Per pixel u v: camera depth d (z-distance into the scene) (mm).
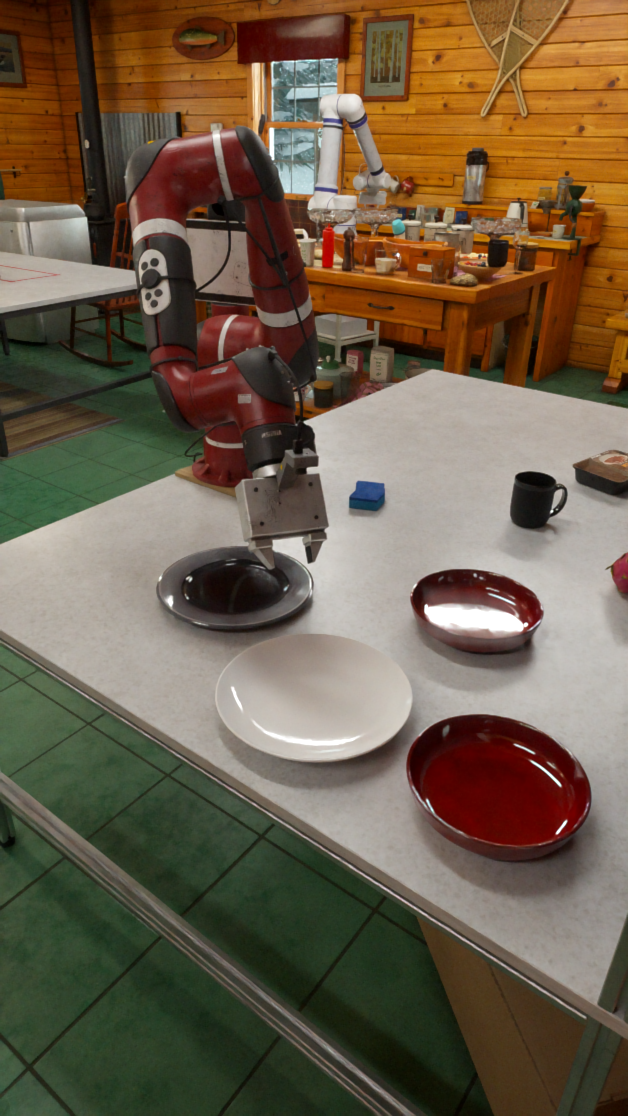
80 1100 1269
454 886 828
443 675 1155
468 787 944
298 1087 1292
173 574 1369
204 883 1643
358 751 971
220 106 6482
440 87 5325
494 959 799
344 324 5240
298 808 921
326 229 3478
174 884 1639
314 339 1489
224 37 6187
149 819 1794
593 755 1009
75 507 3292
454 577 1350
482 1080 1290
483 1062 1278
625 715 1081
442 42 5205
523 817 903
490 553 1501
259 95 6281
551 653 1210
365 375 4432
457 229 3738
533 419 2235
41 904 1592
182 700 1094
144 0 6542
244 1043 1353
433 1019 1396
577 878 840
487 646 1171
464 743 1006
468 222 5353
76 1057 1329
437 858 860
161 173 1191
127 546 1502
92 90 6706
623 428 2177
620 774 979
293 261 1341
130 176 1204
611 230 5010
